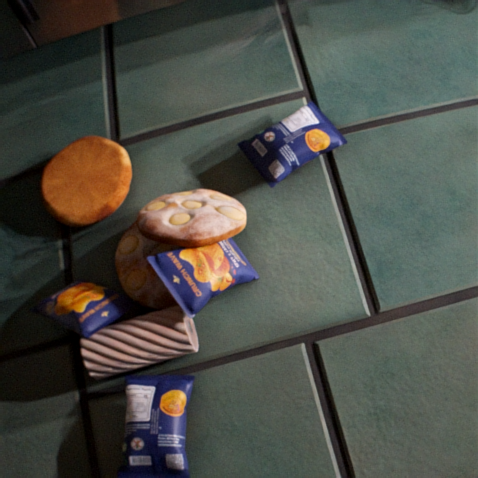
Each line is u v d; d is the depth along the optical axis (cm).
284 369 86.1
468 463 82.1
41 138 99.3
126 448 77.4
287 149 92.6
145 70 104.4
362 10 109.5
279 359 86.6
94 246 92.2
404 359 86.9
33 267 90.9
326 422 84.1
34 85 103.6
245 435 82.8
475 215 94.8
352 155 98.2
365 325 88.9
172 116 100.7
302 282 90.6
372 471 81.5
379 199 95.5
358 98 102.2
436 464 82.0
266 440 82.7
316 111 97.8
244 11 109.4
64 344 86.8
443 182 96.7
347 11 109.4
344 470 81.9
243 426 83.3
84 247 92.1
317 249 92.5
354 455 82.2
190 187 95.9
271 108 101.3
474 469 81.8
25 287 89.7
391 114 101.2
